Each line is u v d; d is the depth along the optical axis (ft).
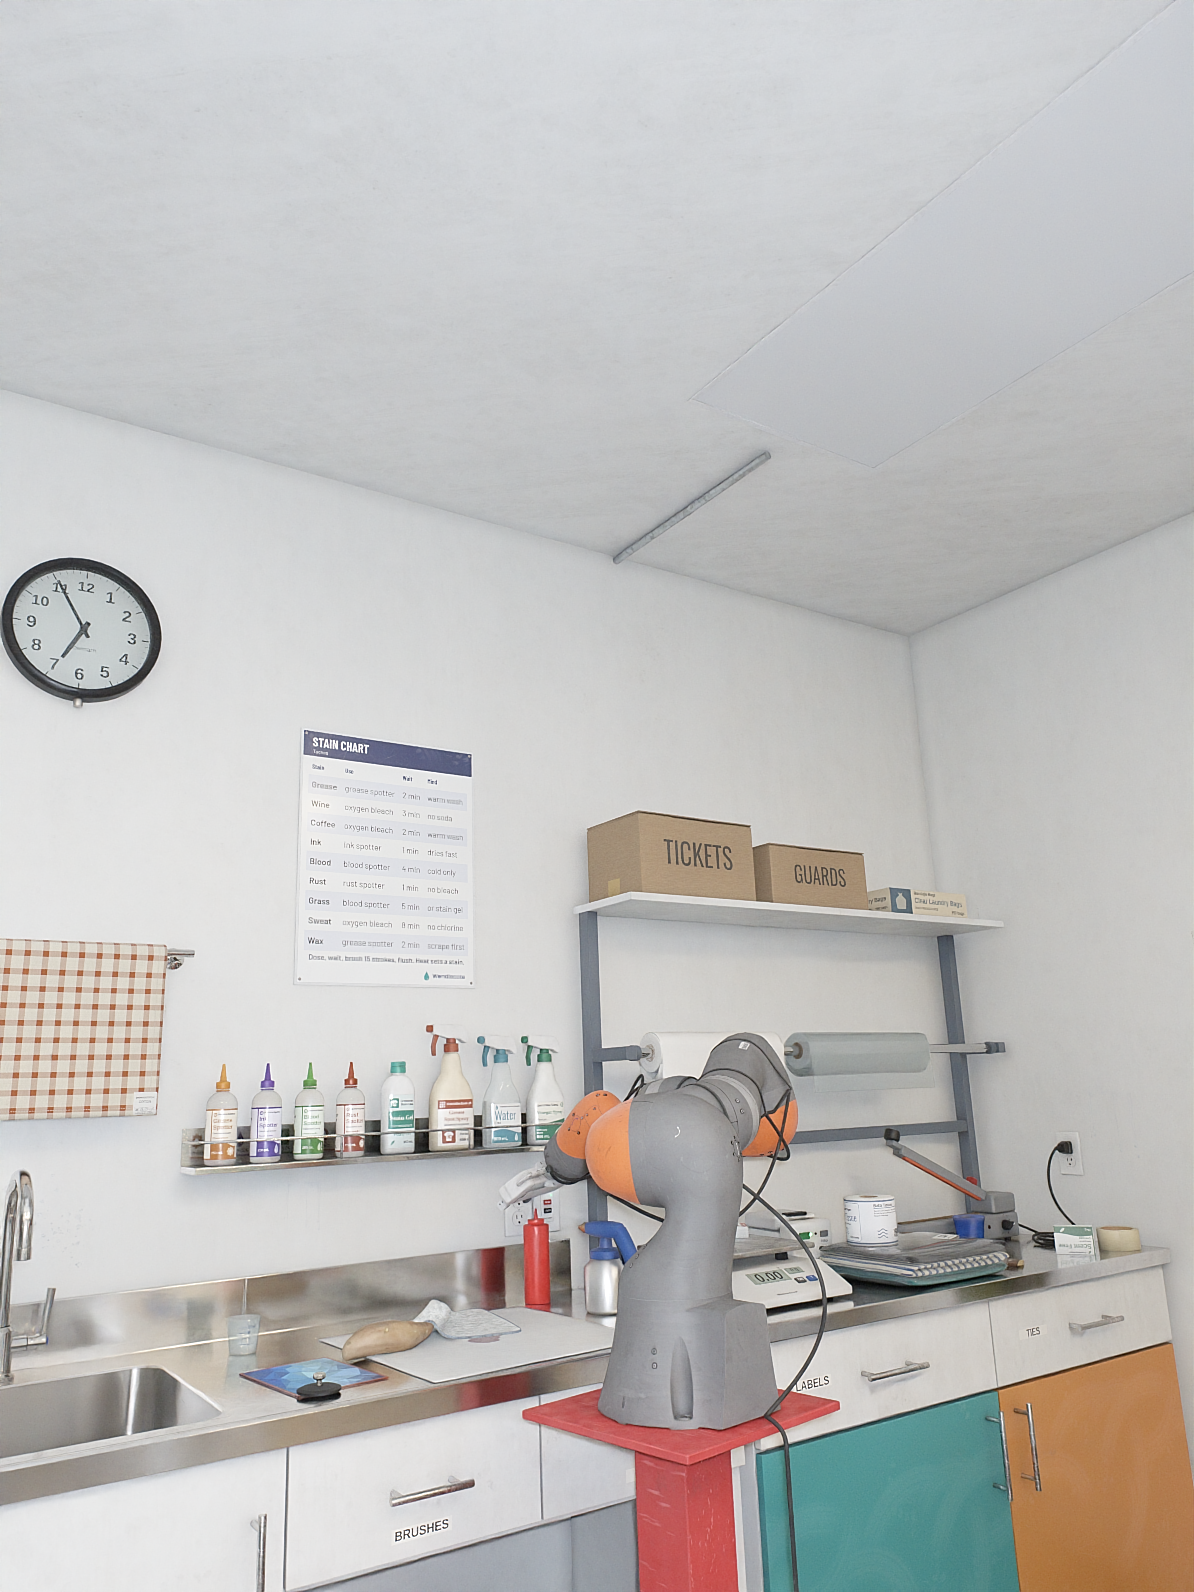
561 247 6.562
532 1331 6.980
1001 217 6.443
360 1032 8.070
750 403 8.122
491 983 8.735
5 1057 6.455
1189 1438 9.152
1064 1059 10.427
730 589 11.151
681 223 6.412
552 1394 6.167
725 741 10.663
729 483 9.073
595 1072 8.781
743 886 9.292
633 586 10.451
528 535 9.902
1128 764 10.208
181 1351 6.791
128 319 7.036
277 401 7.915
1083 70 5.523
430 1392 5.736
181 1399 6.035
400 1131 7.703
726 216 6.372
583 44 5.292
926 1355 7.727
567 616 9.944
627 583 10.418
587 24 5.193
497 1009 8.714
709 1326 5.207
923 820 11.999
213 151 5.815
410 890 8.513
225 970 7.644
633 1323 5.360
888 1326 7.597
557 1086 8.560
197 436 8.297
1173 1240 9.426
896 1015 11.124
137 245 6.432
